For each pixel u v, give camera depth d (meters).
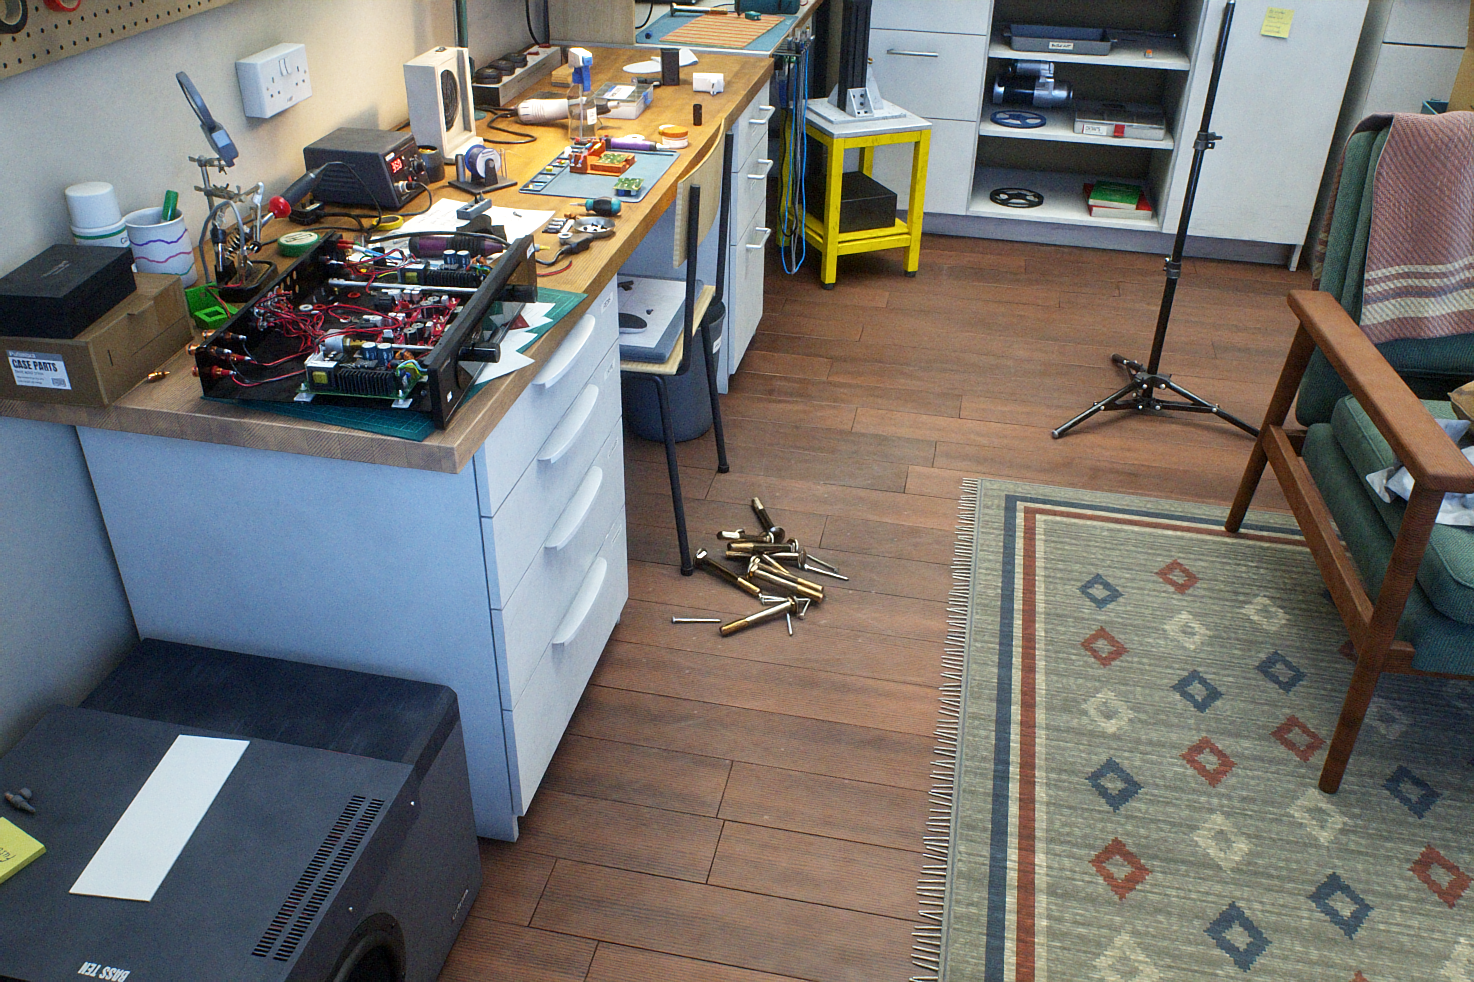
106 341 1.418
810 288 3.698
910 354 3.317
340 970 1.316
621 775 1.963
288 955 1.195
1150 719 2.089
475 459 1.488
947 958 1.673
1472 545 1.779
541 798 1.917
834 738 2.044
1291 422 3.025
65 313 1.369
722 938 1.701
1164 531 2.588
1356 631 1.870
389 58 2.416
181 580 1.697
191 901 1.247
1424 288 2.123
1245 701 2.132
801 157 4.560
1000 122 3.940
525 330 1.628
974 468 2.807
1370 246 2.123
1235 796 1.939
